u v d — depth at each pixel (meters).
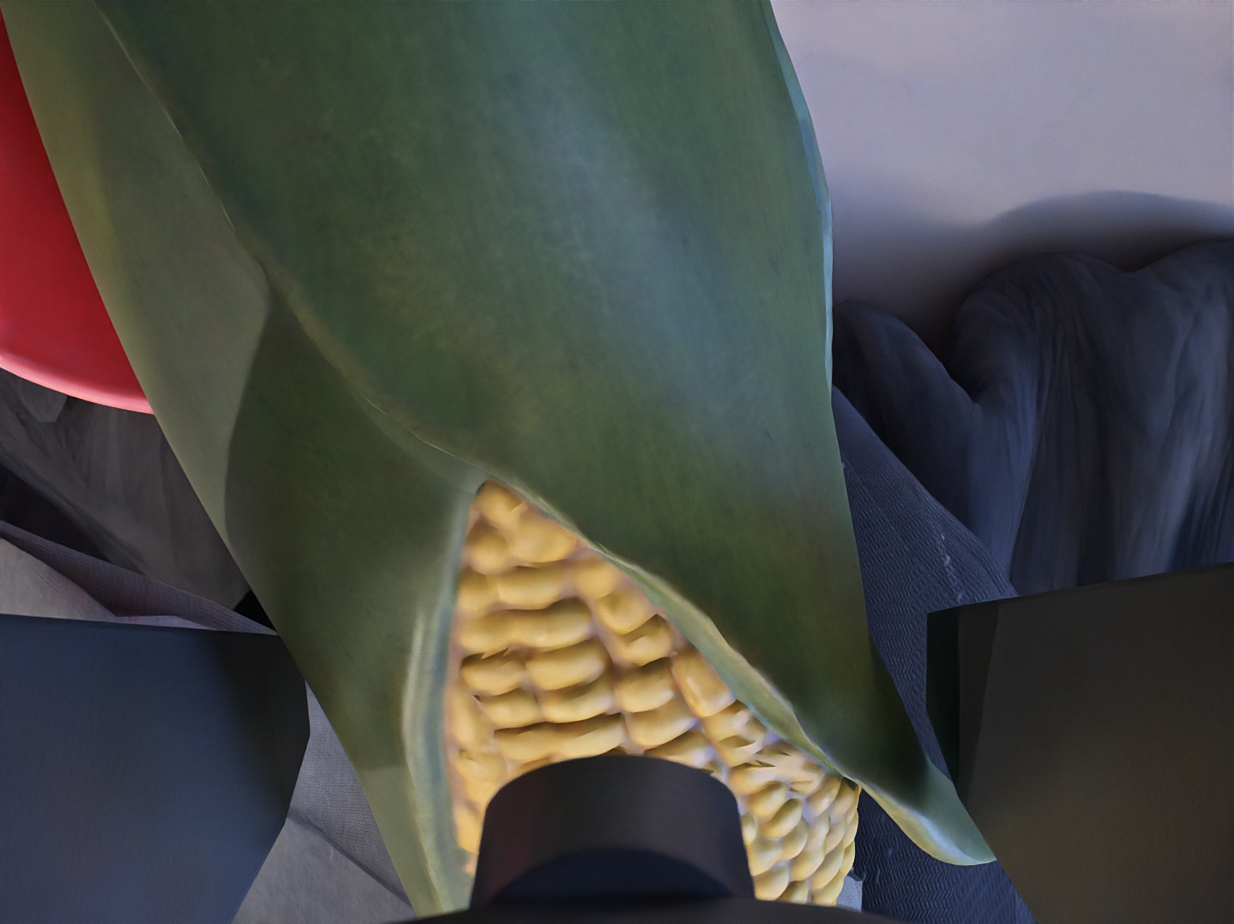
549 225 0.101
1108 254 0.336
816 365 0.125
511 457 0.104
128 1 0.097
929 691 0.148
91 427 0.334
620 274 0.104
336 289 0.100
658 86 0.106
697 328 0.109
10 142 0.259
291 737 0.141
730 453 0.113
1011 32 0.299
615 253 0.104
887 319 0.326
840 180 0.327
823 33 0.302
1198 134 0.312
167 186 0.103
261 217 0.099
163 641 0.112
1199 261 0.317
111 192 0.107
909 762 0.135
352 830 0.232
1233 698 0.089
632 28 0.105
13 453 0.357
